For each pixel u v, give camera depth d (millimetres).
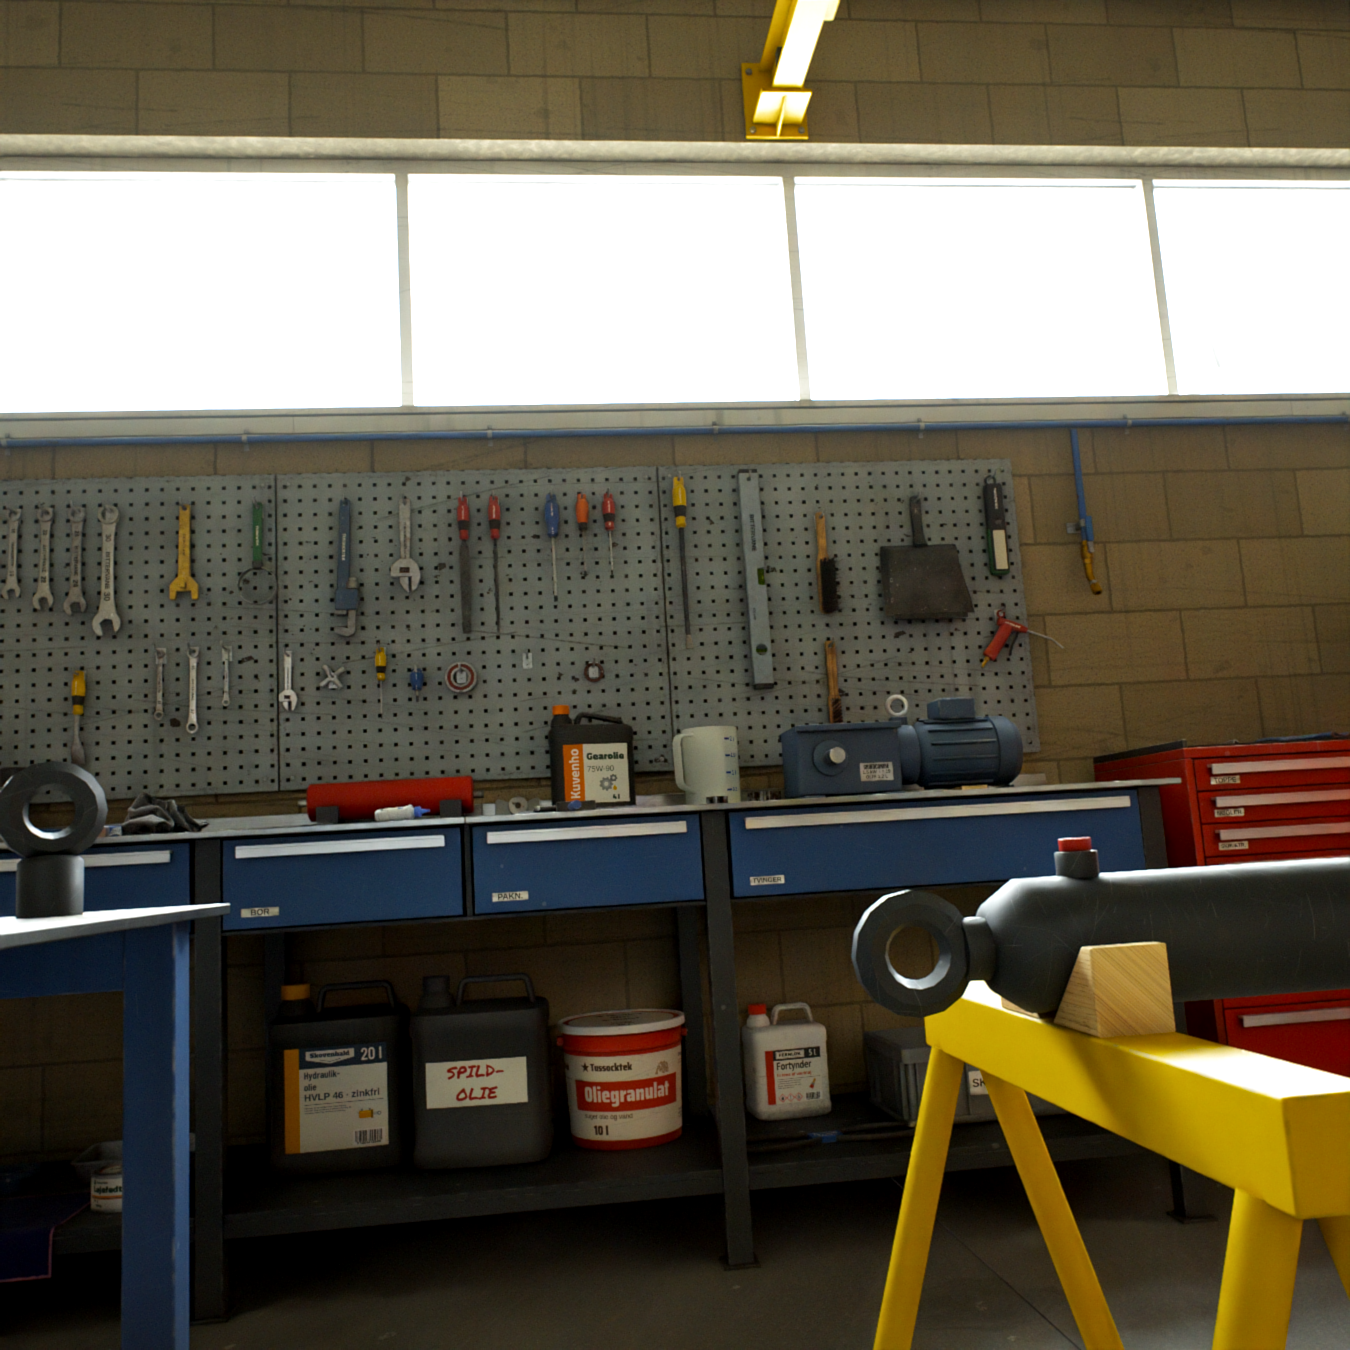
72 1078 2870
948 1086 1132
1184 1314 1990
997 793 2503
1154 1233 2396
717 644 3205
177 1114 1067
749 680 3177
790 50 3141
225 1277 2258
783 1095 2778
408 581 3097
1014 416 3376
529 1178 2389
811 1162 2392
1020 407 3382
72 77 3241
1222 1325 629
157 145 3284
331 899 2351
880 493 3297
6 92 3215
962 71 3547
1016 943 876
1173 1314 1993
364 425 3165
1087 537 3285
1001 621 3252
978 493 3329
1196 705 3330
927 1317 2042
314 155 3372
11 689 2967
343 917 2348
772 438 3309
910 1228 1112
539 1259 2463
